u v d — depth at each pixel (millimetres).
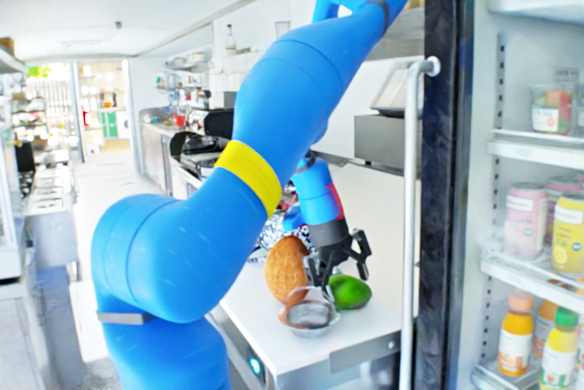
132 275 328
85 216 5466
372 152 1481
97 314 371
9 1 2623
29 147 3184
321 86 433
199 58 5666
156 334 386
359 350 808
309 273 859
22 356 1432
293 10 2443
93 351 2611
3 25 3439
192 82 5948
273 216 1184
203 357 378
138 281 325
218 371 382
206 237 338
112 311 374
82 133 9786
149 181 7387
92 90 11022
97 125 11184
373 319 883
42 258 1996
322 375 785
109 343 373
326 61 441
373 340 818
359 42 476
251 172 371
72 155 10746
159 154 6440
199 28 4138
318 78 432
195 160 2939
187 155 3163
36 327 1635
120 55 7576
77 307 2656
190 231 331
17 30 3895
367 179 1423
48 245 1998
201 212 339
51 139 5314
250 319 900
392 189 1303
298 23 2412
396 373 867
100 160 9787
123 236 340
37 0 2801
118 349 371
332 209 835
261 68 431
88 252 4244
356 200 1348
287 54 434
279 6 2585
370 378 840
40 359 1557
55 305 2055
